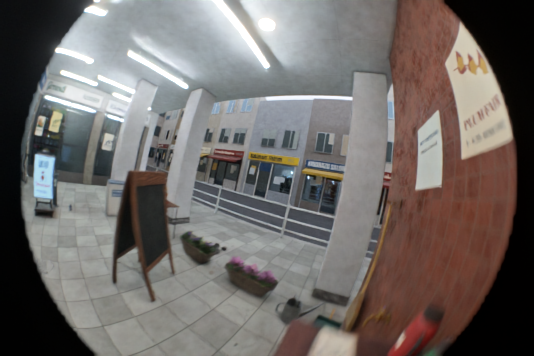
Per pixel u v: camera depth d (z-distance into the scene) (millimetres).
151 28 1079
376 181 1346
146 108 2545
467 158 255
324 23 993
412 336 148
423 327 141
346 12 796
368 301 768
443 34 199
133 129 2411
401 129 923
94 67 1499
